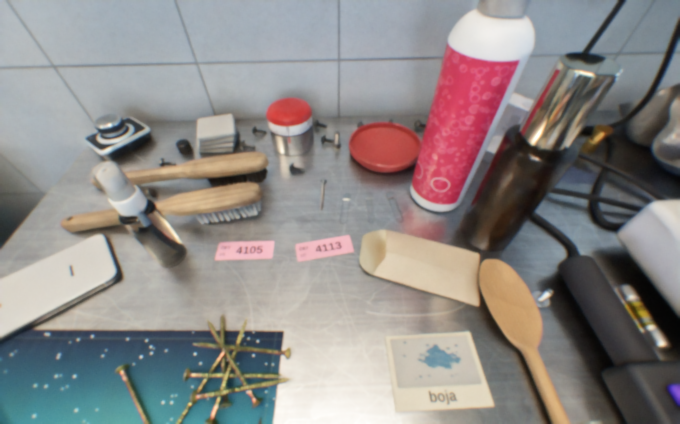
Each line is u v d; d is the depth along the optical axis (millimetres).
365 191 378
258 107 476
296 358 251
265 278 300
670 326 265
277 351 245
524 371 243
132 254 320
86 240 324
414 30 398
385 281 297
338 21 387
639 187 378
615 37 411
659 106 395
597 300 252
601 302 250
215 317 275
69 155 537
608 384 230
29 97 453
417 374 240
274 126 392
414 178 351
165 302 285
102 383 239
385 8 378
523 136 234
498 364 247
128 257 318
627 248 297
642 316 259
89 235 337
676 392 198
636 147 430
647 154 420
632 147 430
